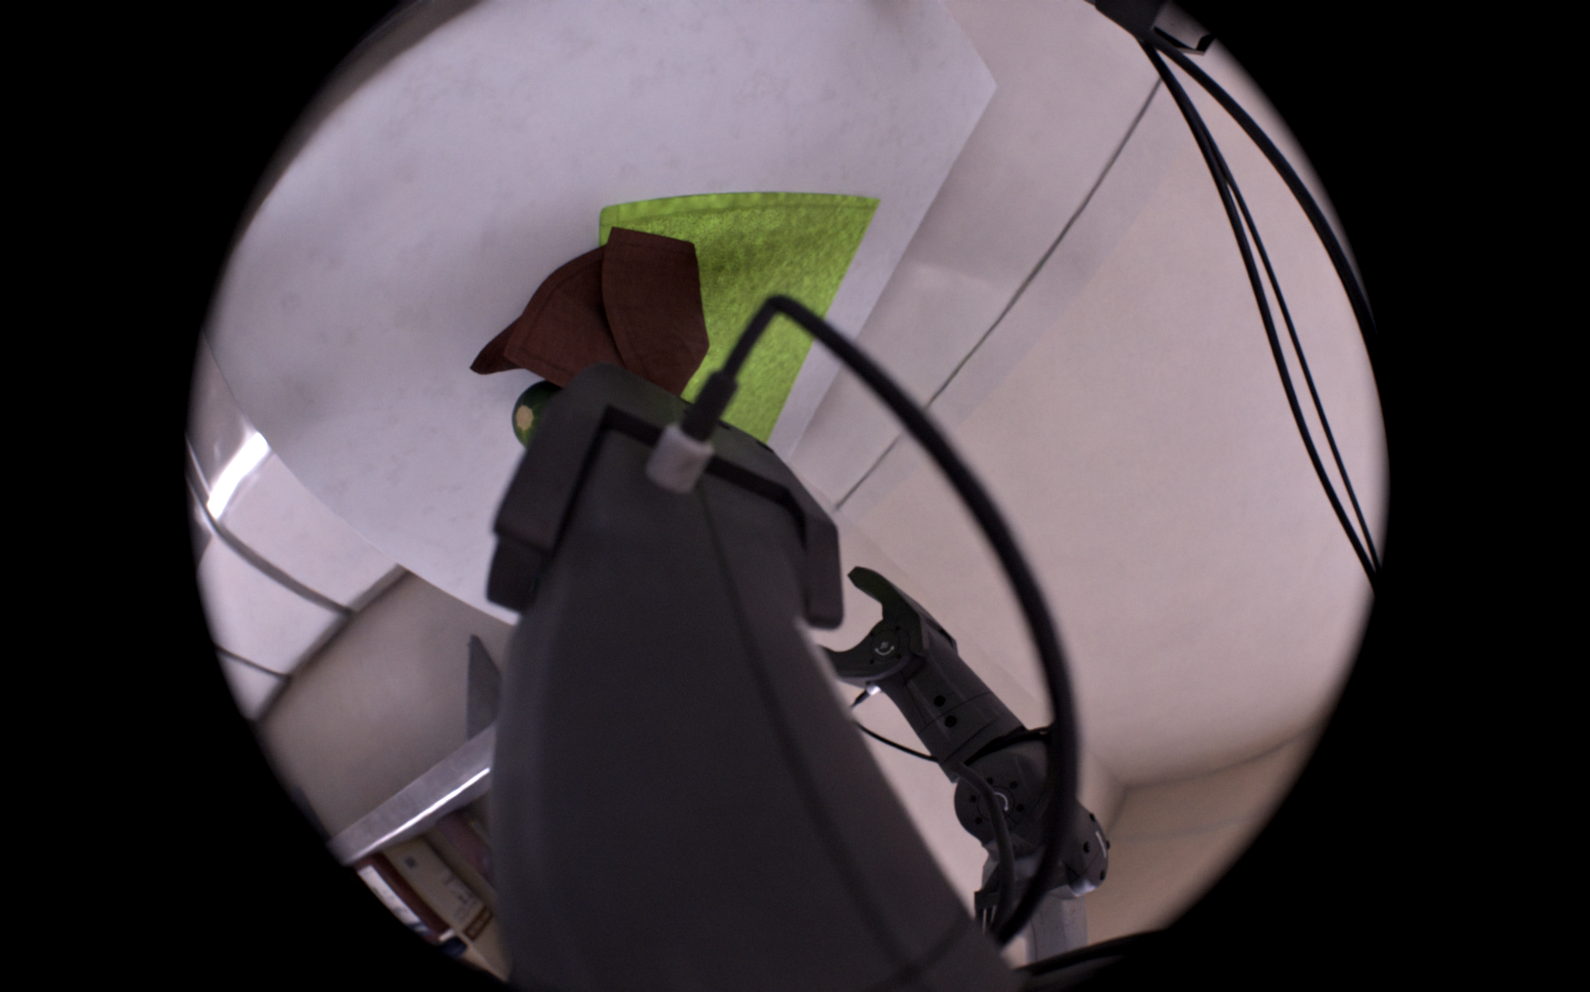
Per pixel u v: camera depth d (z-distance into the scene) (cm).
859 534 87.9
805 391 60.4
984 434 55.0
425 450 14.0
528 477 5.4
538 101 7.0
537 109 7.3
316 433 6.7
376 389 9.4
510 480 5.1
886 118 20.7
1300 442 13.1
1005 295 41.8
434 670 39.2
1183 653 37.5
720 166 16.5
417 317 9.6
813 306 38.5
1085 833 7.8
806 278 32.8
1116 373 35.5
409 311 9.1
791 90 14.2
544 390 15.6
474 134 6.2
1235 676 25.6
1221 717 27.4
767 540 8.0
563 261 14.4
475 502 19.9
